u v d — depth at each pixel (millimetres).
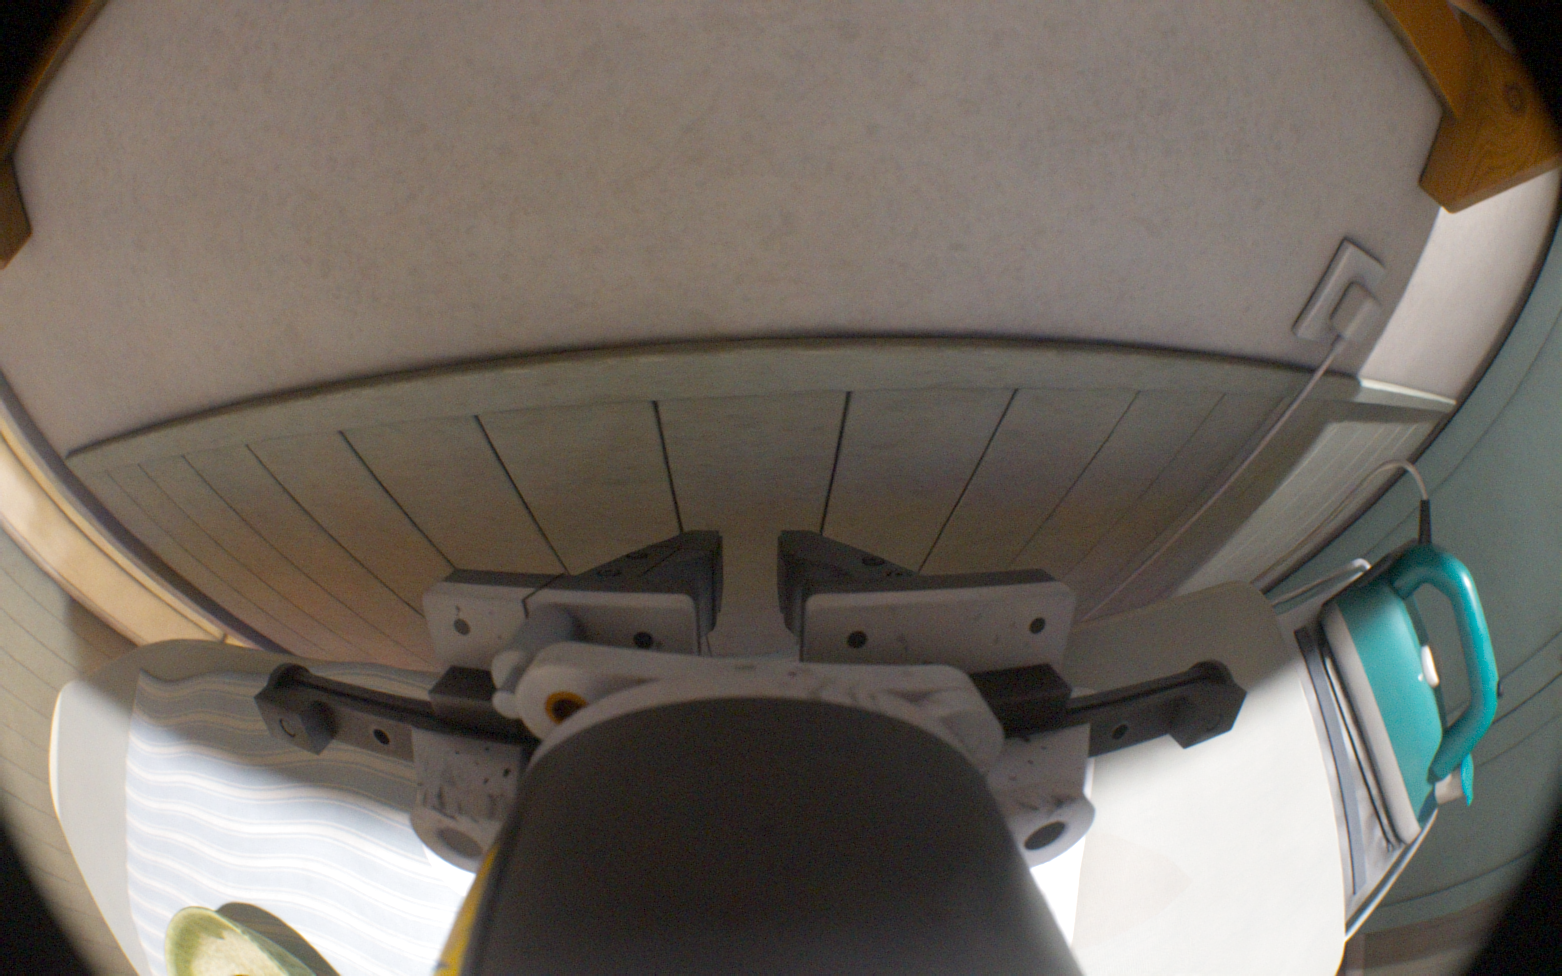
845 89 142
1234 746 214
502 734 62
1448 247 145
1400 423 358
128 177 71
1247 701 231
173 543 287
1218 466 359
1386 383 289
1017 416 279
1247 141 141
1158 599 669
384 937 137
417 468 259
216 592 375
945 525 375
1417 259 167
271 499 260
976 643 71
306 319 173
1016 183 172
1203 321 233
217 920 70
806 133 155
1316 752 197
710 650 559
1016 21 119
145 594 653
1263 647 254
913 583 76
